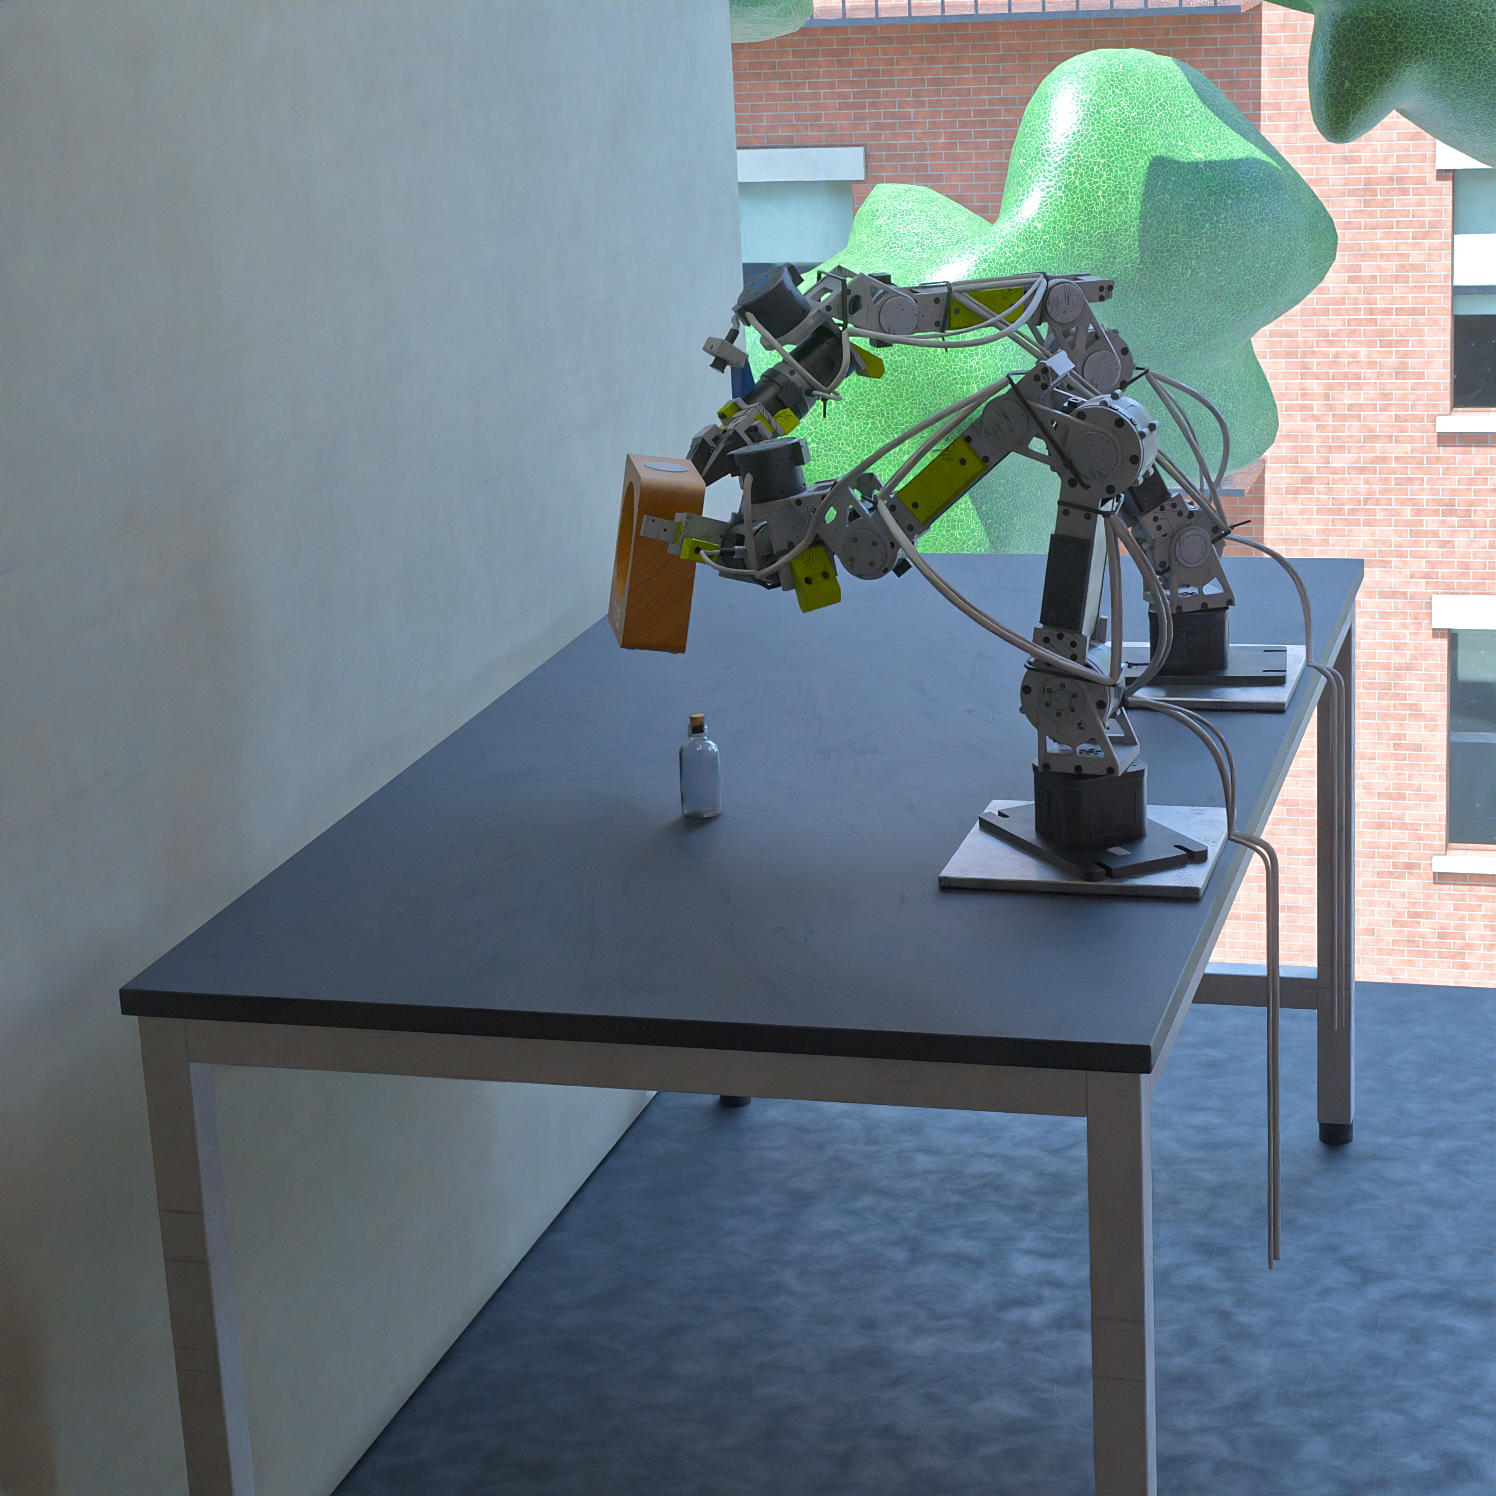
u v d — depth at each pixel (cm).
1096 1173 260.0
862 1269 398.9
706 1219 415.5
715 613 399.8
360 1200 354.8
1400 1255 395.1
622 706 360.0
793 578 300.8
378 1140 359.2
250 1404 329.2
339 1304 350.2
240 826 322.7
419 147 361.4
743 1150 436.3
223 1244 288.5
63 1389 291.1
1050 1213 411.9
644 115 436.4
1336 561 409.8
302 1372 341.4
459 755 344.3
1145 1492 266.8
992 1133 437.6
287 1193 336.3
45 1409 288.0
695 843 310.6
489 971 278.8
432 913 294.5
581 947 283.6
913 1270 397.9
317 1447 345.7
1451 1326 376.3
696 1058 267.0
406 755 363.4
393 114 354.1
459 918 292.8
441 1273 378.6
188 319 308.2
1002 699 354.9
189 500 309.6
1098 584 295.5
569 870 304.6
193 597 311.1
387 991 275.3
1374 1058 456.5
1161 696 348.4
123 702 298.0
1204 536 350.1
